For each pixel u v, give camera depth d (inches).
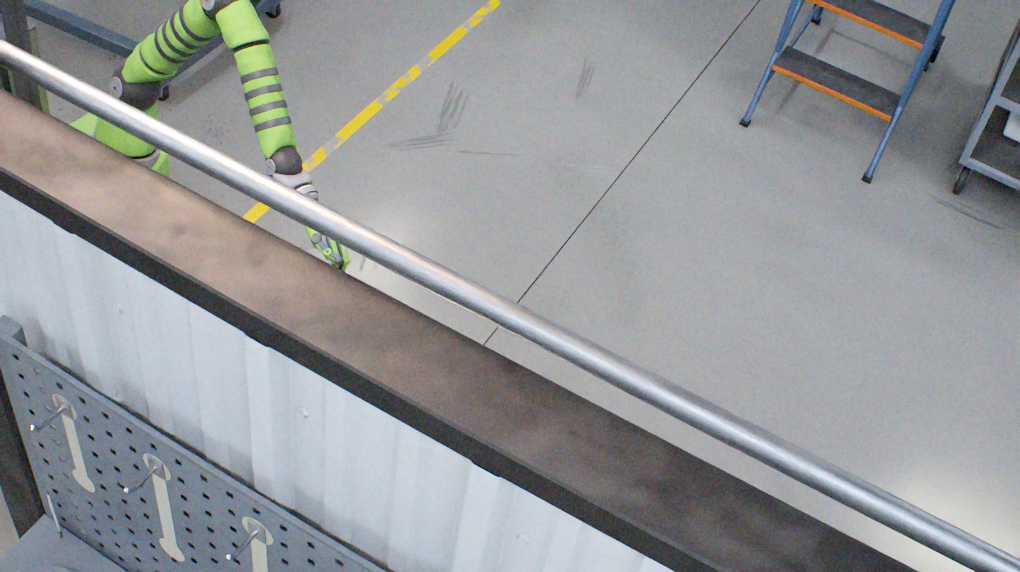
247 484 55.38
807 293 167.13
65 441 58.76
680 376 153.62
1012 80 176.16
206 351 49.04
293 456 51.22
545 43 201.47
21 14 93.05
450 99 187.63
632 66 199.94
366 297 45.52
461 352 44.21
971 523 142.38
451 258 163.39
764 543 39.90
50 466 62.22
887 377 157.79
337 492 50.57
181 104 179.25
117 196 47.67
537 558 46.00
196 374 50.75
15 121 50.11
